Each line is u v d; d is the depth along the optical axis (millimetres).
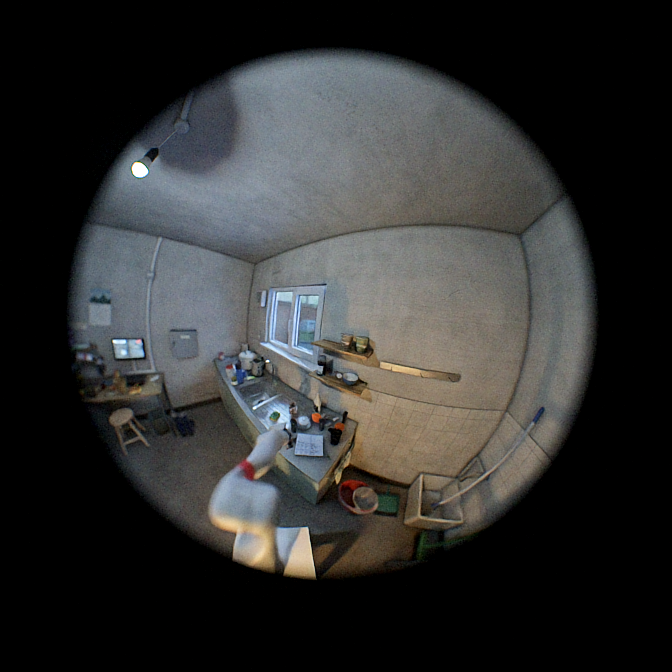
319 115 142
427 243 692
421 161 261
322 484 407
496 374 391
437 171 273
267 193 567
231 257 1590
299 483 455
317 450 577
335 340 1060
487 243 438
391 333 827
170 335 878
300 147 288
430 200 462
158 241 597
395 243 819
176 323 990
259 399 1171
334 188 550
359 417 889
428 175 317
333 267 1102
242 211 699
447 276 630
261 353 1703
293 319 1377
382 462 706
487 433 306
